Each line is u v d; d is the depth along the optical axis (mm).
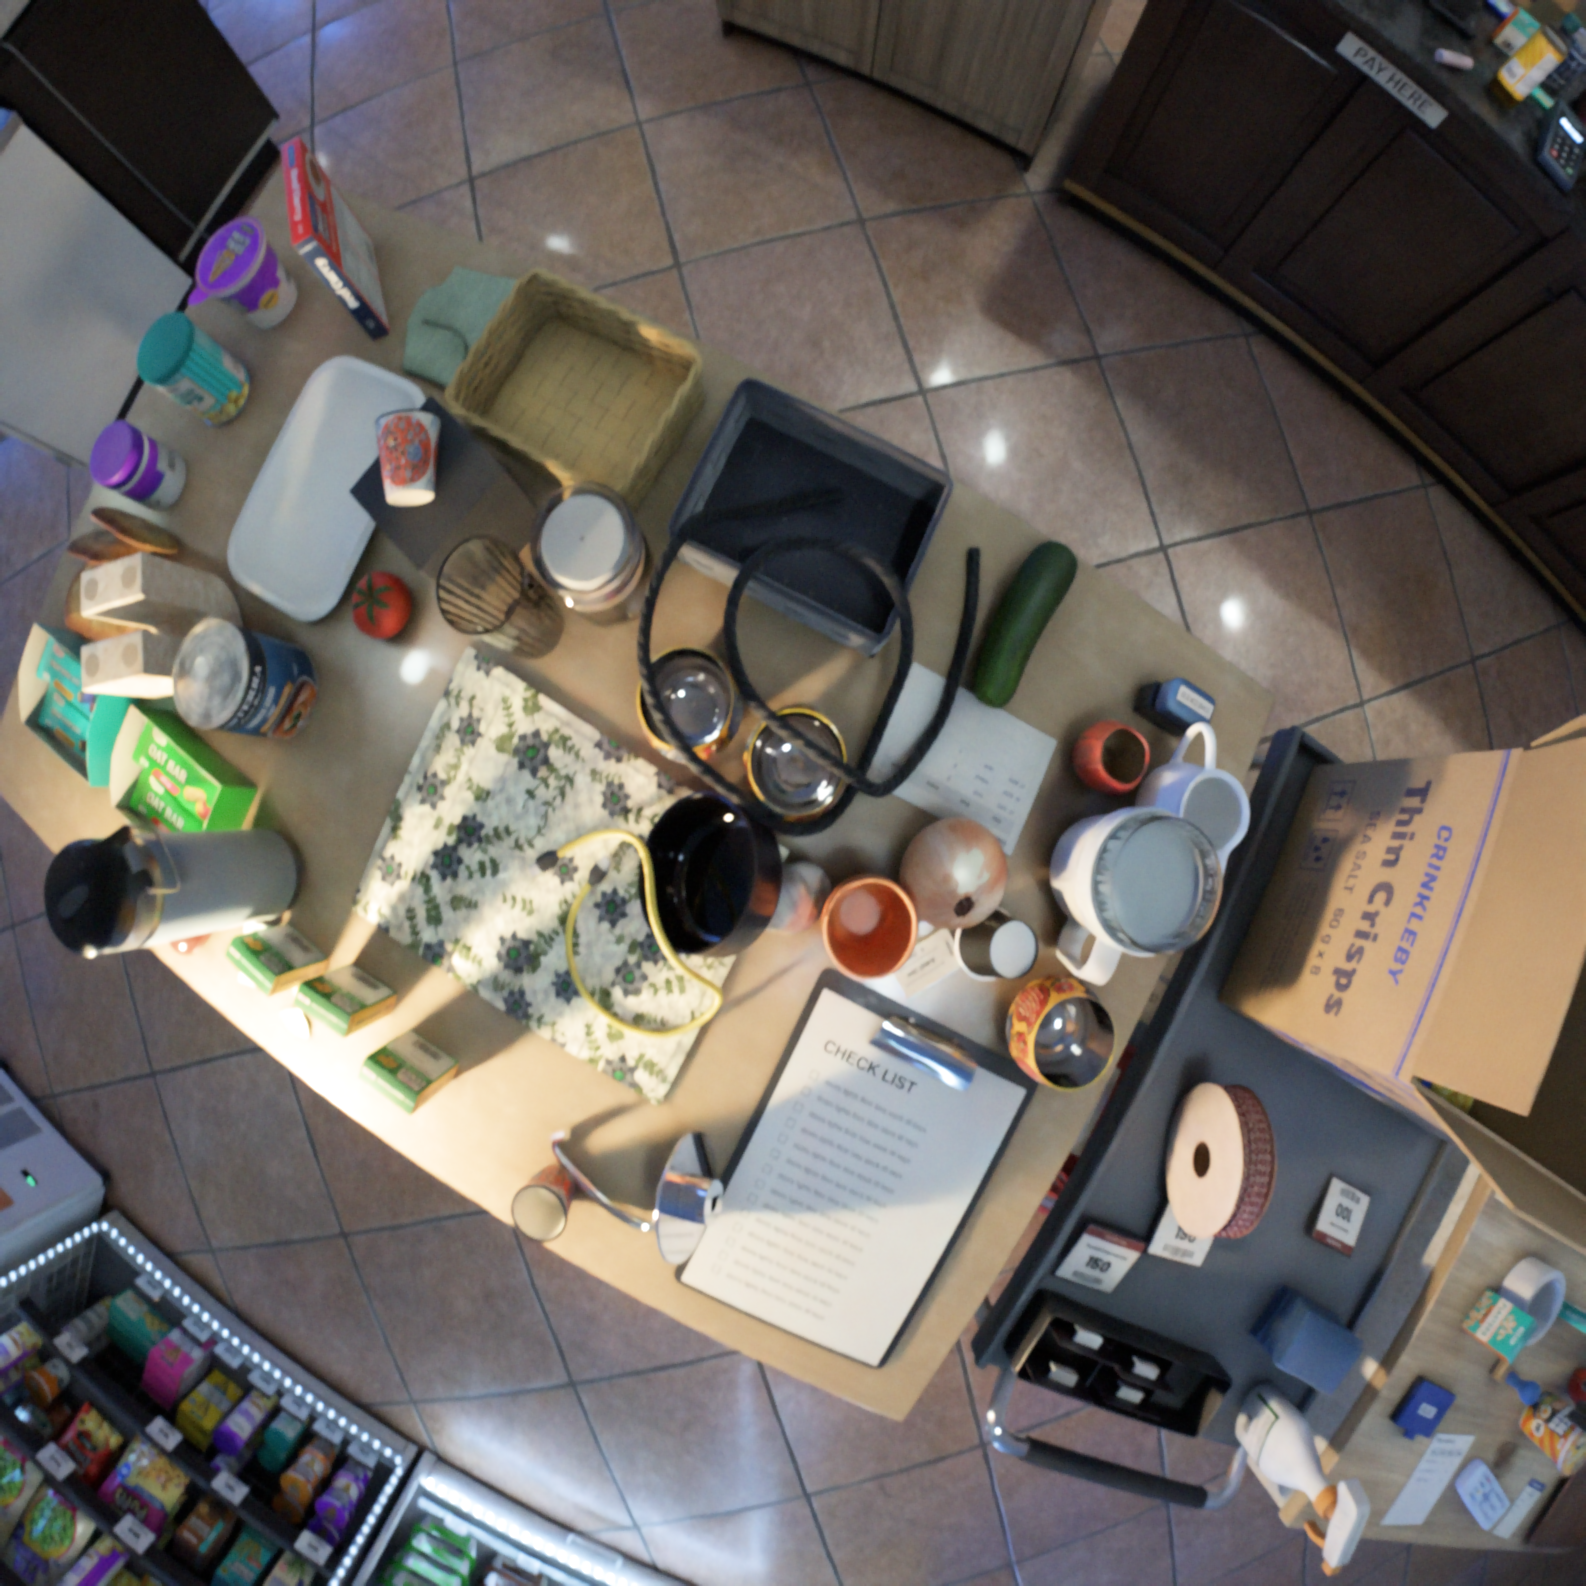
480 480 559
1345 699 1598
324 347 682
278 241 686
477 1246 1535
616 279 1605
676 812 633
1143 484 1607
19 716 666
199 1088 1534
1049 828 676
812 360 1604
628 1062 661
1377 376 1435
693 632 677
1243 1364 711
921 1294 658
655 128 1621
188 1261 1518
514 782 667
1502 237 938
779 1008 668
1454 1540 652
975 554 672
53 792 664
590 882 655
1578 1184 492
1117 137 1320
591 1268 658
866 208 1619
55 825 663
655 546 679
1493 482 1431
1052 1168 667
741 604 679
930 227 1619
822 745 663
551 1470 1516
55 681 628
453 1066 650
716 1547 1514
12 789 663
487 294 680
